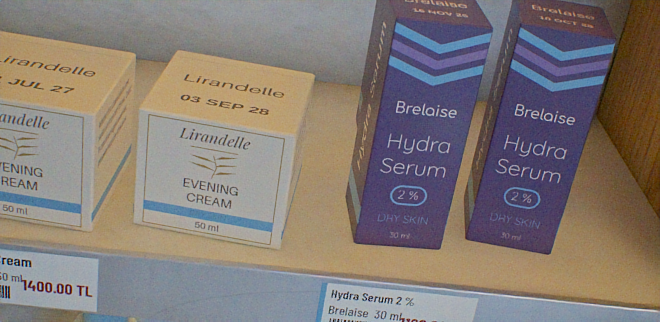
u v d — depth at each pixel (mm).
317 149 547
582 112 444
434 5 429
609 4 611
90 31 612
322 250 457
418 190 453
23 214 440
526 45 431
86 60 459
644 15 587
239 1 604
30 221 441
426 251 470
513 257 476
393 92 427
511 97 444
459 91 429
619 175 573
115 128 456
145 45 617
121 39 615
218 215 446
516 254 479
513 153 458
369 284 440
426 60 420
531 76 438
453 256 469
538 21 431
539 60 434
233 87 456
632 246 503
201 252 442
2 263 428
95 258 430
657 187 542
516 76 439
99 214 452
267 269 436
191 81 455
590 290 461
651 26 575
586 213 527
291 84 469
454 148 444
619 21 616
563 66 434
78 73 445
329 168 529
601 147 604
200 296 441
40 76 436
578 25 434
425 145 442
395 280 443
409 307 446
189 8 605
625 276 476
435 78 425
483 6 609
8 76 432
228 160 431
